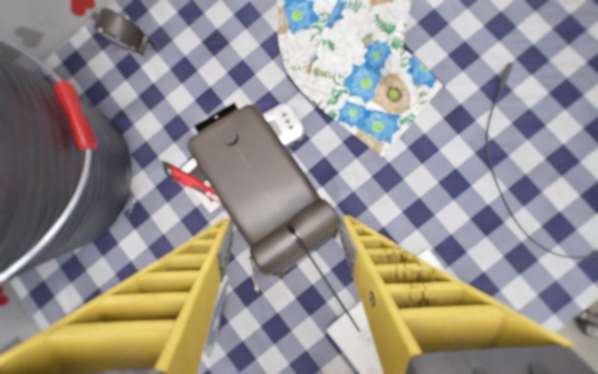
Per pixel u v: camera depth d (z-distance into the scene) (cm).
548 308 39.2
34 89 29.7
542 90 40.9
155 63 46.2
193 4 46.2
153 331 6.3
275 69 44.4
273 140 11.5
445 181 41.3
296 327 41.9
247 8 45.4
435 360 5.6
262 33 45.0
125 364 6.7
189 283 8.2
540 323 39.2
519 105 41.1
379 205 41.9
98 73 46.9
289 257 10.1
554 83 40.8
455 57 42.2
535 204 40.1
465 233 40.7
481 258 40.3
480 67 41.8
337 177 42.7
